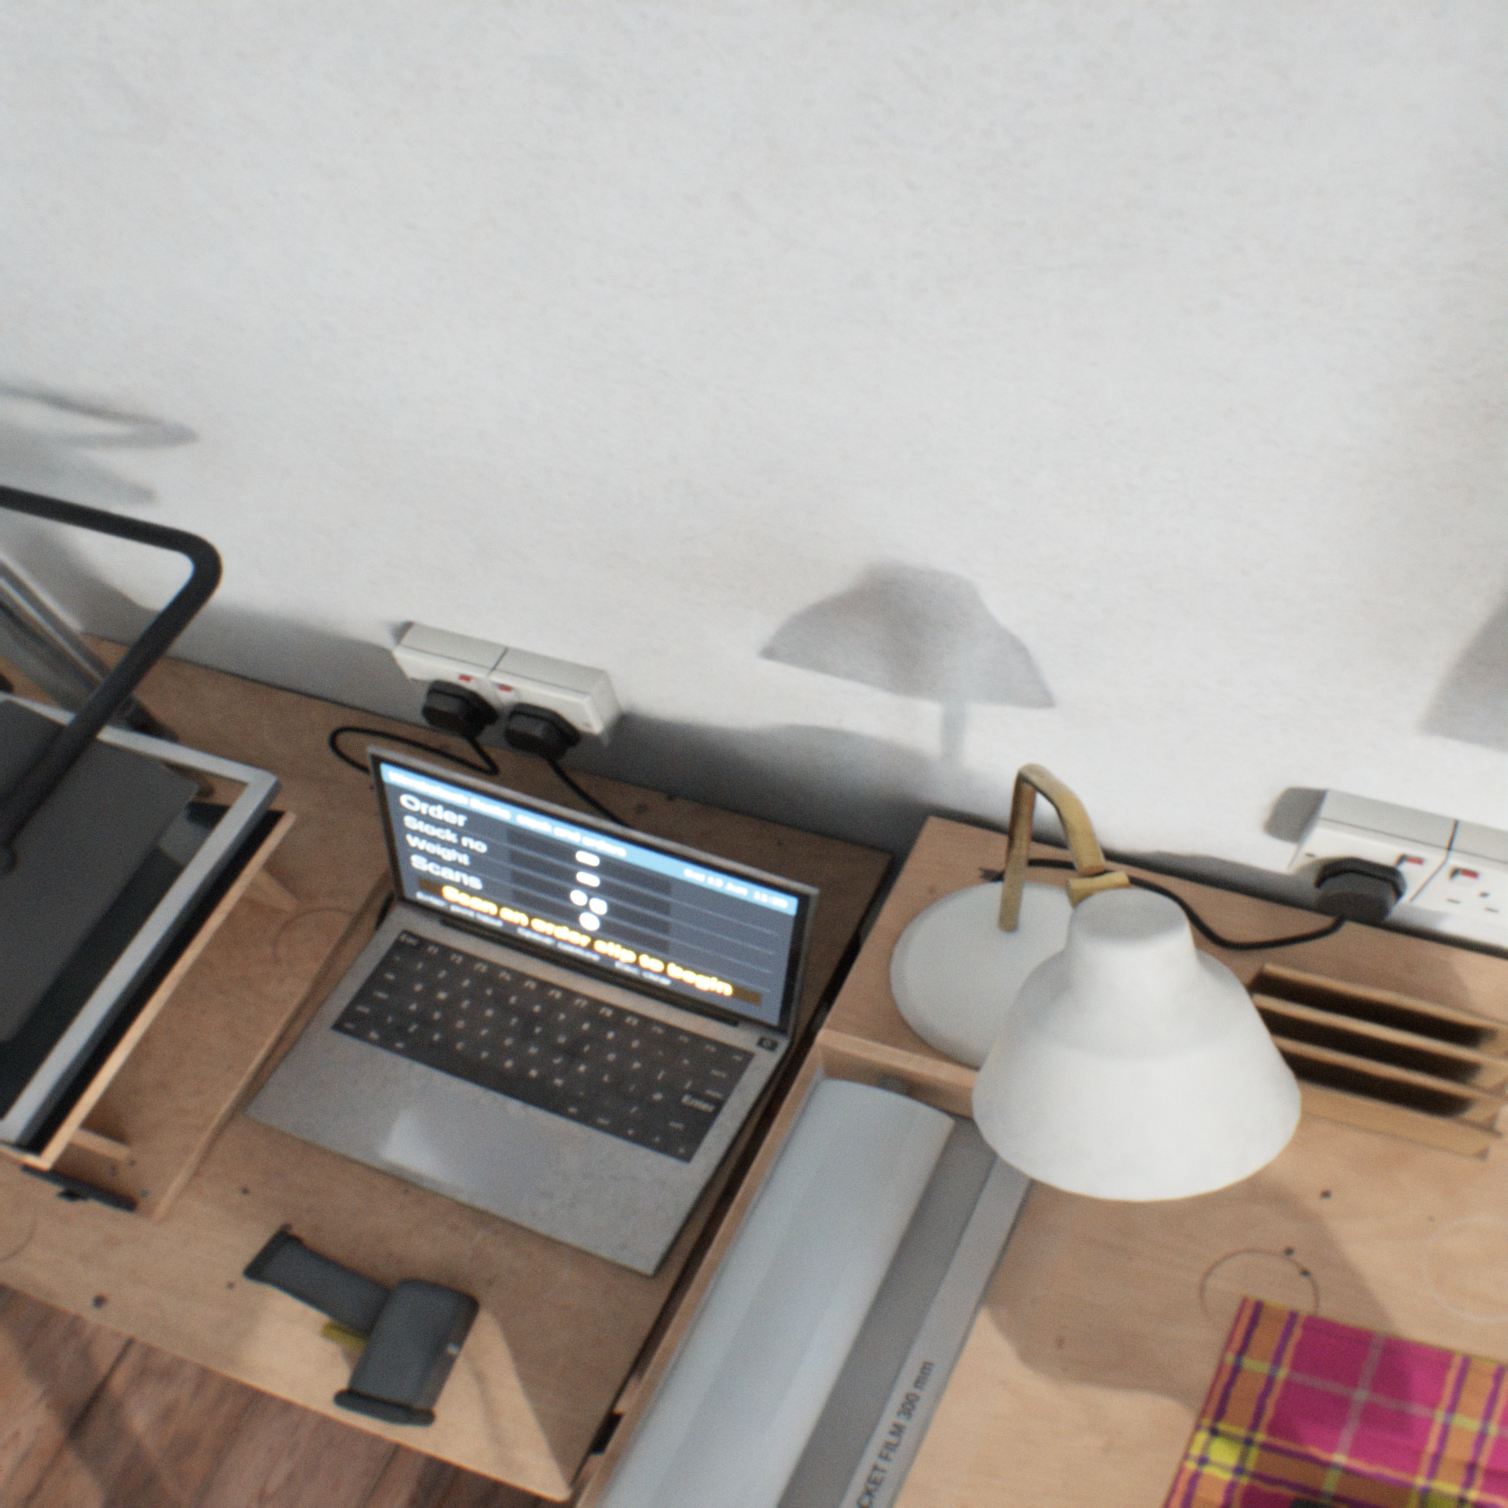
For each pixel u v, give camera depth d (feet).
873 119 1.904
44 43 2.252
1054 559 2.685
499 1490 5.406
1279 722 2.947
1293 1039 3.400
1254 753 3.091
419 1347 3.325
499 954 4.063
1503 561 2.293
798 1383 2.781
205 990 4.022
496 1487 5.412
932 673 3.220
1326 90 1.654
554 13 1.902
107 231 2.679
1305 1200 3.220
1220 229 1.889
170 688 4.665
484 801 3.641
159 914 3.585
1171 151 1.802
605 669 3.746
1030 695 3.171
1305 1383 2.996
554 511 3.102
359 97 2.157
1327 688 2.781
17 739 2.668
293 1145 3.826
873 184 2.008
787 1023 3.828
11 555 4.401
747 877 3.459
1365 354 2.002
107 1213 3.735
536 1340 3.526
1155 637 2.811
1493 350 1.920
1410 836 3.049
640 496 2.940
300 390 2.982
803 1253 2.898
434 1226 3.695
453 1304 3.390
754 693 3.596
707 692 3.677
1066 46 1.712
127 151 2.443
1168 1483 2.902
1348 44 1.591
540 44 1.958
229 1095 3.851
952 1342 3.011
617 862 3.609
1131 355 2.151
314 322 2.742
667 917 3.692
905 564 2.859
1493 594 2.374
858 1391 3.030
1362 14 1.553
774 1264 2.894
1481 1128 3.059
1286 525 2.388
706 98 1.959
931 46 1.772
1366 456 2.183
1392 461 2.174
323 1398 3.459
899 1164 3.016
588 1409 3.429
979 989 3.446
